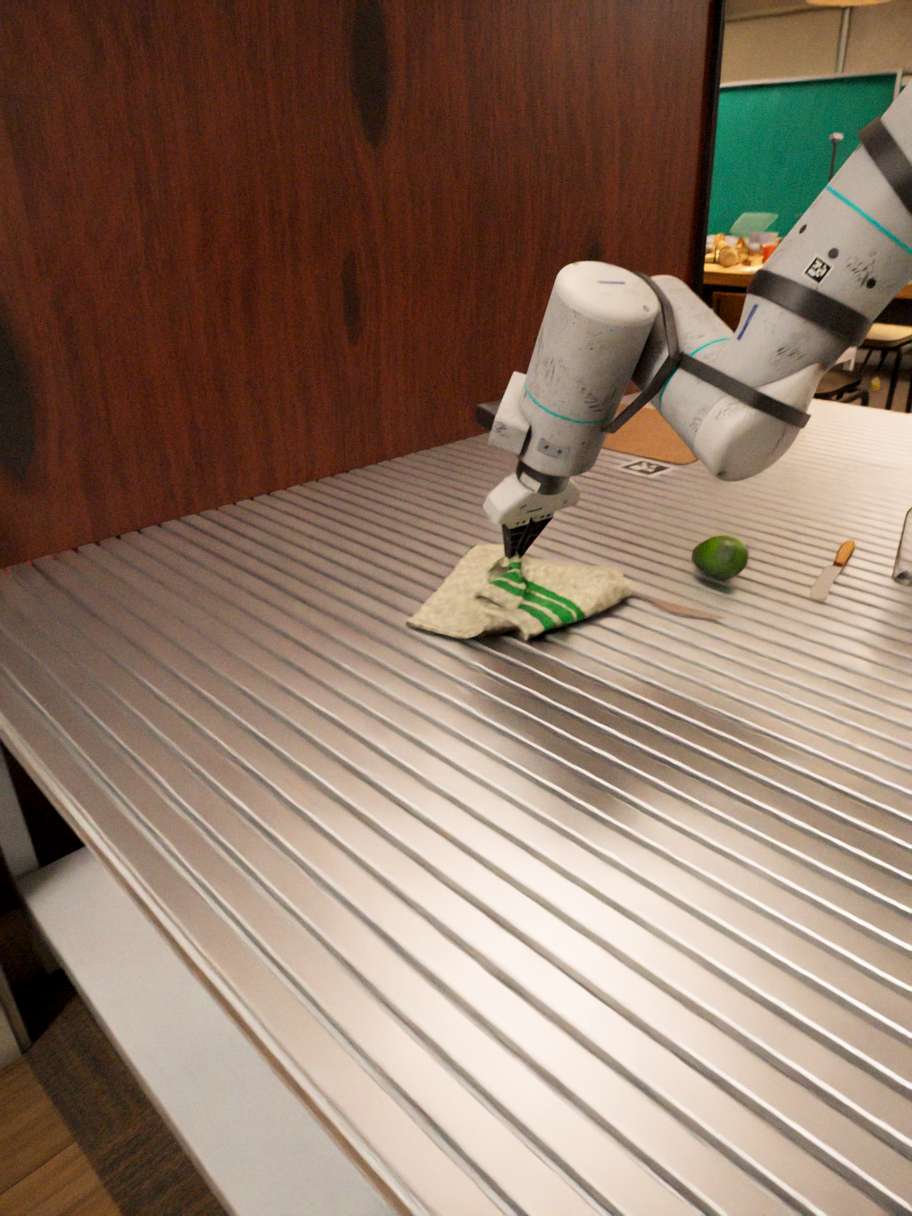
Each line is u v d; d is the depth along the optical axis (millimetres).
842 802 690
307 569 1151
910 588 1057
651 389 777
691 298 804
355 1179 875
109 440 1231
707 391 743
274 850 655
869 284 664
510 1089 473
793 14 5705
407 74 1383
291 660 927
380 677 889
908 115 614
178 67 1131
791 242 688
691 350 764
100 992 1095
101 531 1265
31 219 1067
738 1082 473
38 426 1155
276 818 689
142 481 1287
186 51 1131
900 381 5629
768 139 5389
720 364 736
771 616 996
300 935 578
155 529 1305
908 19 5279
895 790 709
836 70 5667
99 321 1168
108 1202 1068
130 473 1269
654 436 1726
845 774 724
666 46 1801
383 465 1588
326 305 1417
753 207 5621
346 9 1272
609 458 1597
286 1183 872
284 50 1226
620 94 1748
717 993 528
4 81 996
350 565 1160
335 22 1266
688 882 615
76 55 1041
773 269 698
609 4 1646
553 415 814
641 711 820
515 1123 464
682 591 1063
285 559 1184
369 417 1555
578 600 984
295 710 835
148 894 625
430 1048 511
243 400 1364
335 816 690
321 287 1399
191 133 1173
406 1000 529
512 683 876
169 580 1128
